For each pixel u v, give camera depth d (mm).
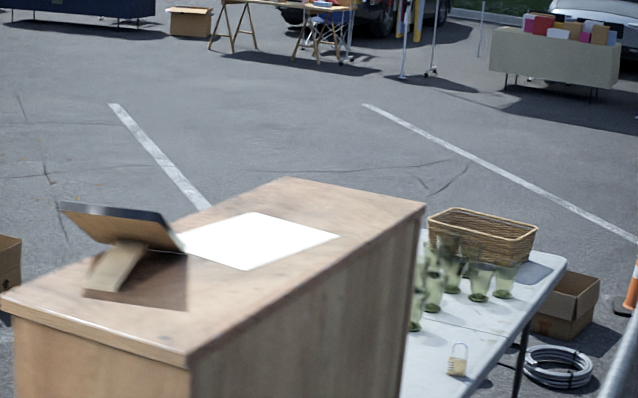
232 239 1535
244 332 1264
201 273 1382
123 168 7437
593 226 6937
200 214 1650
